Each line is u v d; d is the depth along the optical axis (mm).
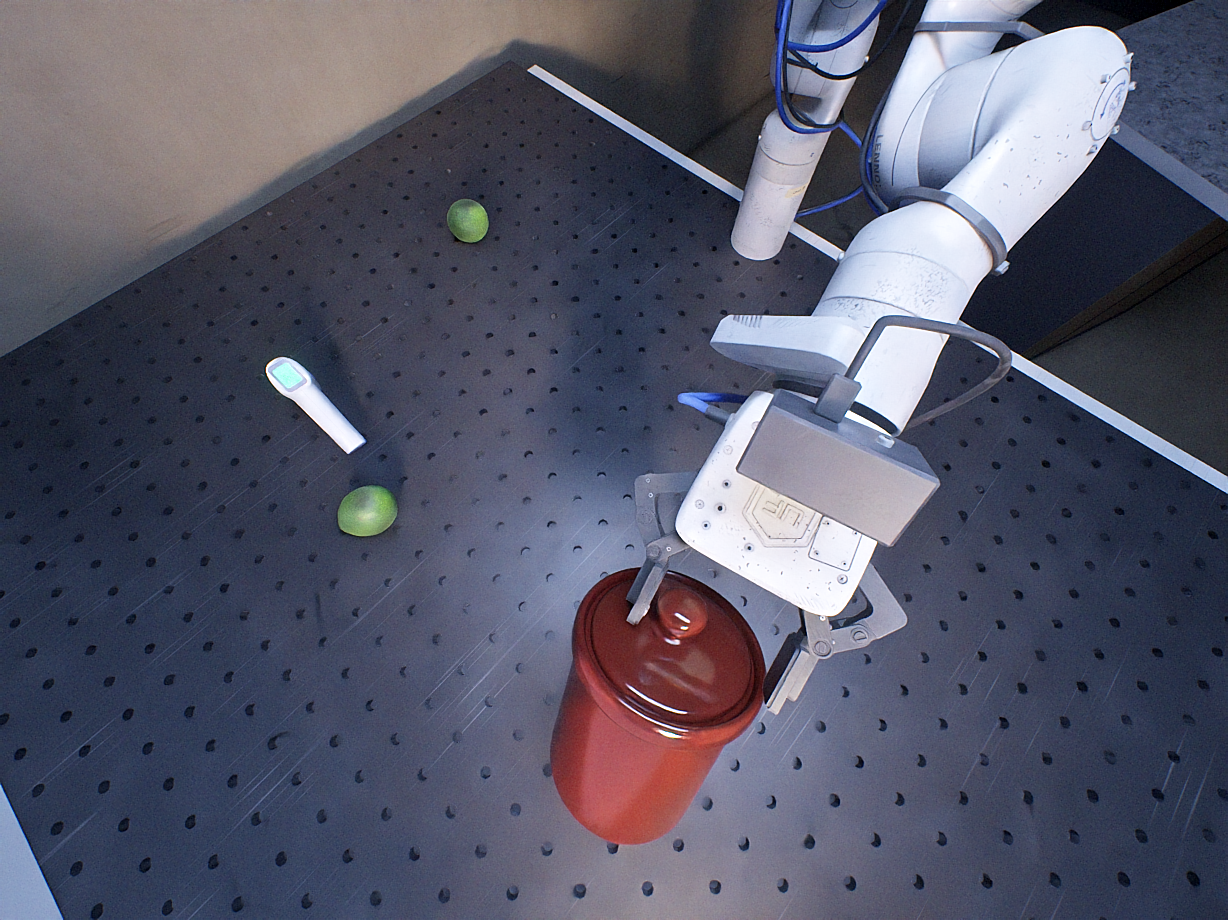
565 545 614
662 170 888
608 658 270
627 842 310
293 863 489
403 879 484
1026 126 210
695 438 673
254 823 506
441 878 484
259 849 494
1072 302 1160
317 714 541
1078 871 485
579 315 758
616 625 289
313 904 477
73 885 485
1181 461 659
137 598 592
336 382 712
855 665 558
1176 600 586
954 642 568
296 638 572
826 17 511
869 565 253
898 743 528
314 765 522
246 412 692
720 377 712
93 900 480
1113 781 514
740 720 255
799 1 474
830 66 532
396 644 569
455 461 661
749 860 488
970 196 220
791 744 527
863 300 237
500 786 513
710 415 281
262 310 764
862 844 493
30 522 630
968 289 236
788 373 248
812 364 215
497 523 627
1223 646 566
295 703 546
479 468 657
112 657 566
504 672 557
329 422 625
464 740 530
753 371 716
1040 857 489
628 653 273
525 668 569
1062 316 1191
